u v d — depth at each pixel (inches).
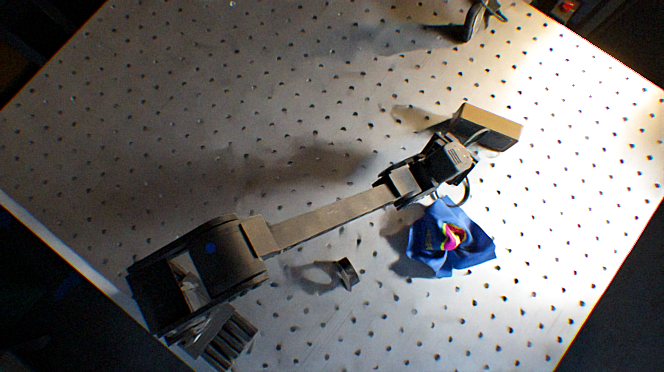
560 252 38.96
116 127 41.40
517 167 40.52
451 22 43.48
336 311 38.00
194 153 40.87
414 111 41.63
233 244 17.22
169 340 32.37
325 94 42.00
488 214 39.65
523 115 41.52
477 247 37.38
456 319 37.84
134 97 41.99
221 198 40.01
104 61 42.75
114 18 43.67
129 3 44.00
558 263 38.77
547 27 43.34
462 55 42.77
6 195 40.24
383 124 41.38
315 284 38.46
